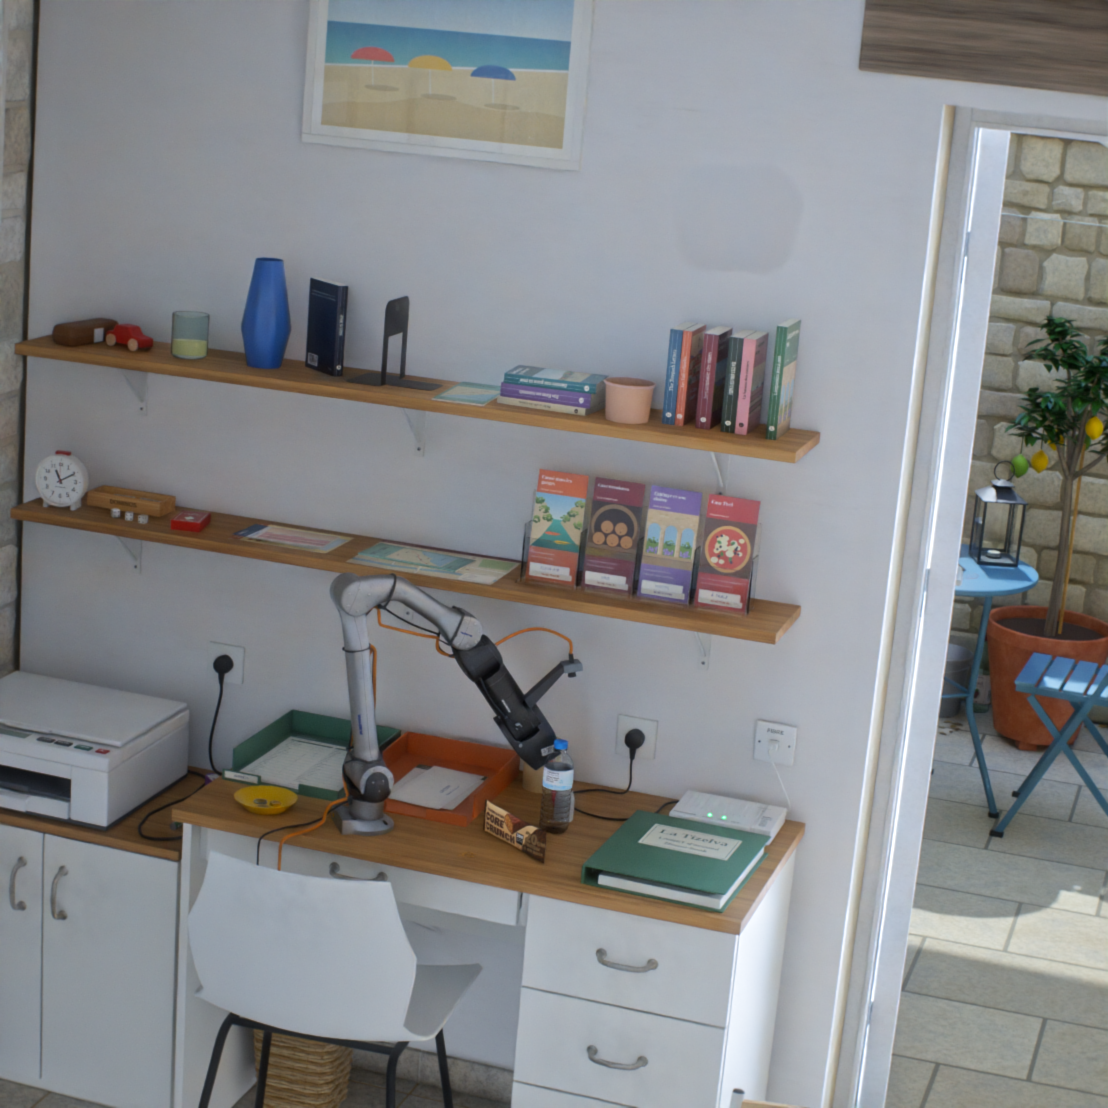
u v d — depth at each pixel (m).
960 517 4.563
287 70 4.515
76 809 4.510
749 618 4.301
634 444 4.459
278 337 4.497
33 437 4.875
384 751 4.564
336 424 4.647
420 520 4.634
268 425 4.695
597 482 4.396
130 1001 4.552
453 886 4.210
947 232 4.351
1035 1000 5.561
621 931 4.101
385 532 4.664
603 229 4.384
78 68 4.656
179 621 4.859
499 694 4.288
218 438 4.737
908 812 4.725
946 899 6.157
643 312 4.395
